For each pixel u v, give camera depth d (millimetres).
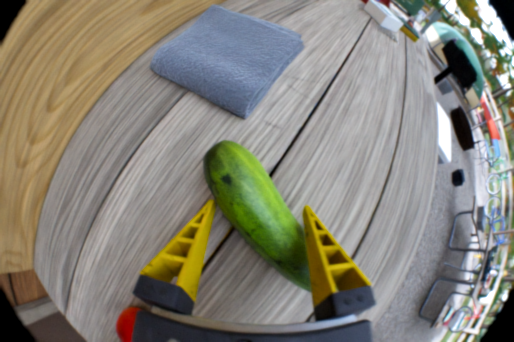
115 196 142
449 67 920
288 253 114
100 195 139
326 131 184
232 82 150
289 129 179
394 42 279
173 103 173
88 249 122
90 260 119
